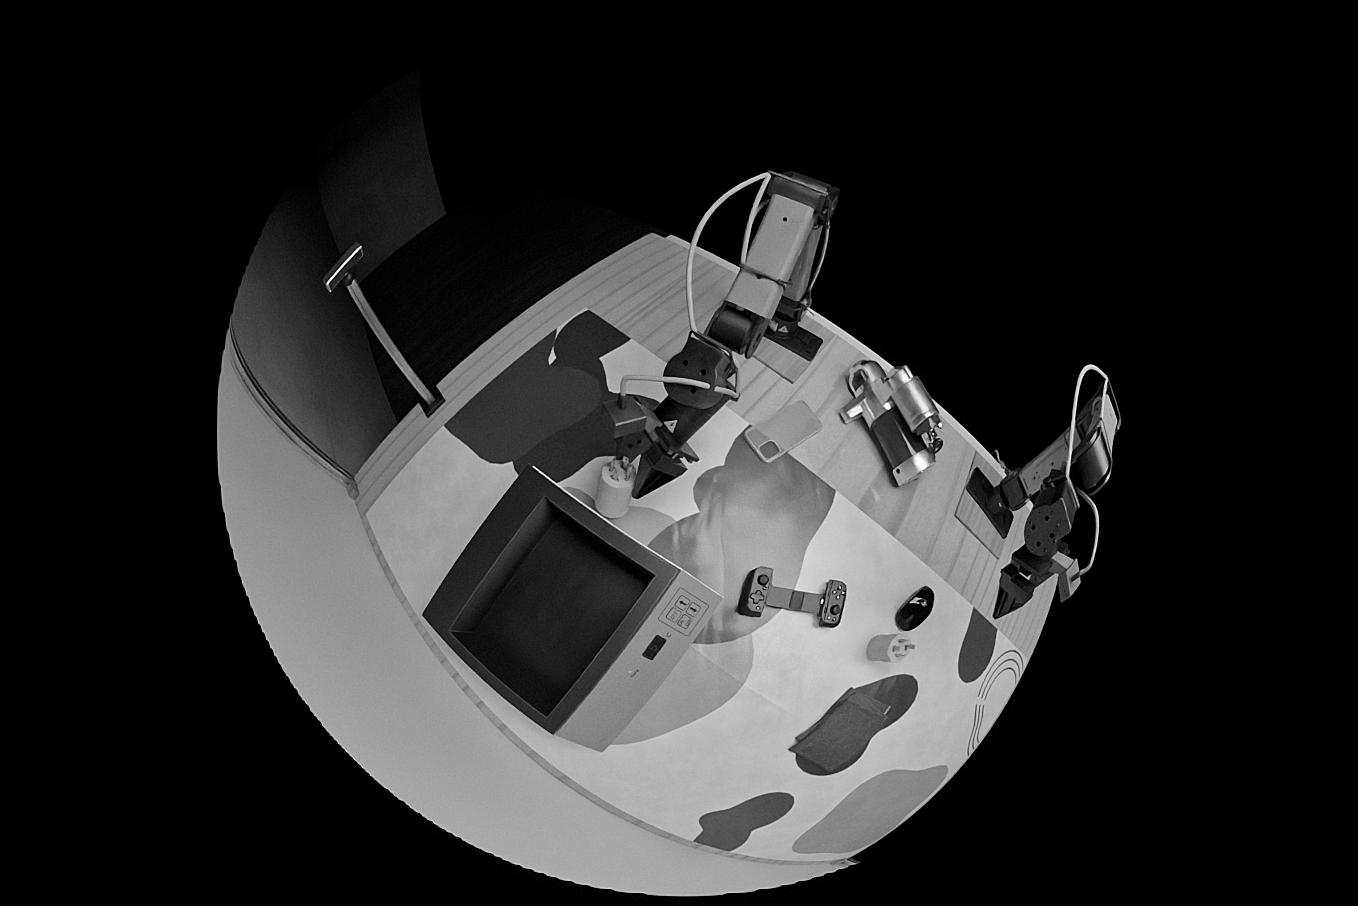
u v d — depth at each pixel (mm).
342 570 368
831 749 397
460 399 727
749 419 719
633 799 359
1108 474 155
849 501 643
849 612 545
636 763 407
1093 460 182
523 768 337
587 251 2339
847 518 627
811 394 751
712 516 628
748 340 504
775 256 441
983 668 440
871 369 678
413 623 489
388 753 119
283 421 338
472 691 444
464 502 619
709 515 629
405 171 2017
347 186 1440
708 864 202
